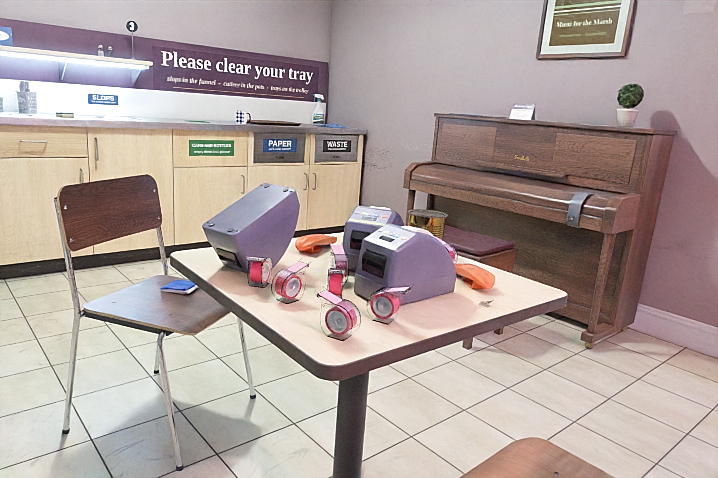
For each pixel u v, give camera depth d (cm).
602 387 231.8
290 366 230.6
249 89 437.1
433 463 173.6
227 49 417.0
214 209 378.9
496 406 210.5
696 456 187.4
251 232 114.2
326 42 480.2
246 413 193.8
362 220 124.2
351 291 112.6
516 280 128.4
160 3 381.2
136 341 243.4
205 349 240.5
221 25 413.8
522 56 338.1
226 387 210.2
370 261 109.0
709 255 270.4
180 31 394.8
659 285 290.3
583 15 304.4
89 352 230.2
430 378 228.9
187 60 398.7
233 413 193.3
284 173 410.3
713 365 261.6
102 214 173.9
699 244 273.3
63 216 157.7
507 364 247.0
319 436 183.5
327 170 436.9
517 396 219.2
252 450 173.6
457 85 379.6
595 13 299.2
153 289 185.9
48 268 322.7
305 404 202.3
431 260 108.8
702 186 269.4
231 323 270.2
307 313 99.1
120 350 234.0
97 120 313.5
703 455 188.3
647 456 185.4
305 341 87.4
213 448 173.2
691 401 225.3
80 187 165.1
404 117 422.8
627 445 191.0
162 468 162.3
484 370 239.6
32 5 332.7
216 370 222.8
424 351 91.9
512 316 107.1
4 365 214.8
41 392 197.8
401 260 103.0
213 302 178.1
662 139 263.0
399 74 421.8
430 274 109.4
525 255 318.1
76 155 312.8
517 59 341.1
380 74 438.2
